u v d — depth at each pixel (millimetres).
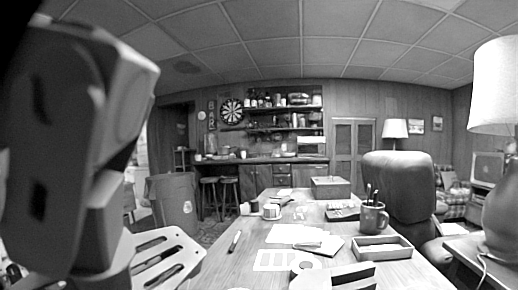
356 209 686
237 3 982
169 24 1051
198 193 2469
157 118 2753
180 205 1843
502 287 230
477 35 942
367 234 539
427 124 2537
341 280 321
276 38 1502
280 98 2453
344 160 2737
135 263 88
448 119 2490
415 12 950
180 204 1842
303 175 2279
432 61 1651
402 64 1877
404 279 317
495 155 1400
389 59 1805
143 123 67
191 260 115
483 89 296
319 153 2390
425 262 360
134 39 1076
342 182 980
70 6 367
